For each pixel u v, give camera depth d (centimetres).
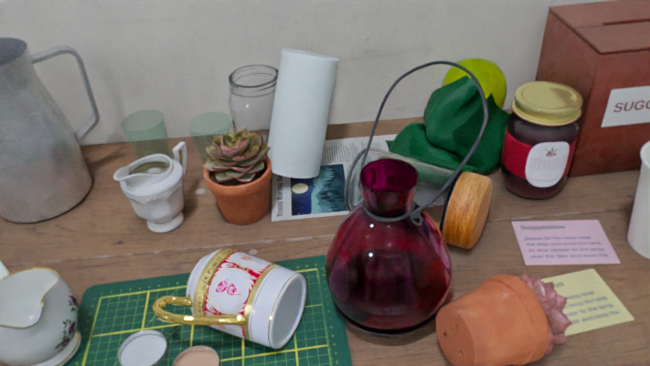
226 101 83.8
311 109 68.2
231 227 67.6
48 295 48.2
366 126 84.1
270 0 75.1
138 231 67.8
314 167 71.5
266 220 68.3
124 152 81.7
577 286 57.6
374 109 86.8
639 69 63.1
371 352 52.6
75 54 67.1
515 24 80.1
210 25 76.5
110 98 81.9
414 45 80.8
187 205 71.3
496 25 80.0
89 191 74.6
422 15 78.2
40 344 48.5
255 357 52.4
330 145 80.5
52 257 64.9
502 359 46.3
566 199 68.7
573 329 53.4
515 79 85.6
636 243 60.7
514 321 46.0
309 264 61.5
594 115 66.3
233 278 50.4
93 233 67.9
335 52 80.5
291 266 61.4
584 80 65.3
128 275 62.0
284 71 67.8
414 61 82.4
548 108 61.3
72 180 70.3
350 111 86.6
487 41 81.4
